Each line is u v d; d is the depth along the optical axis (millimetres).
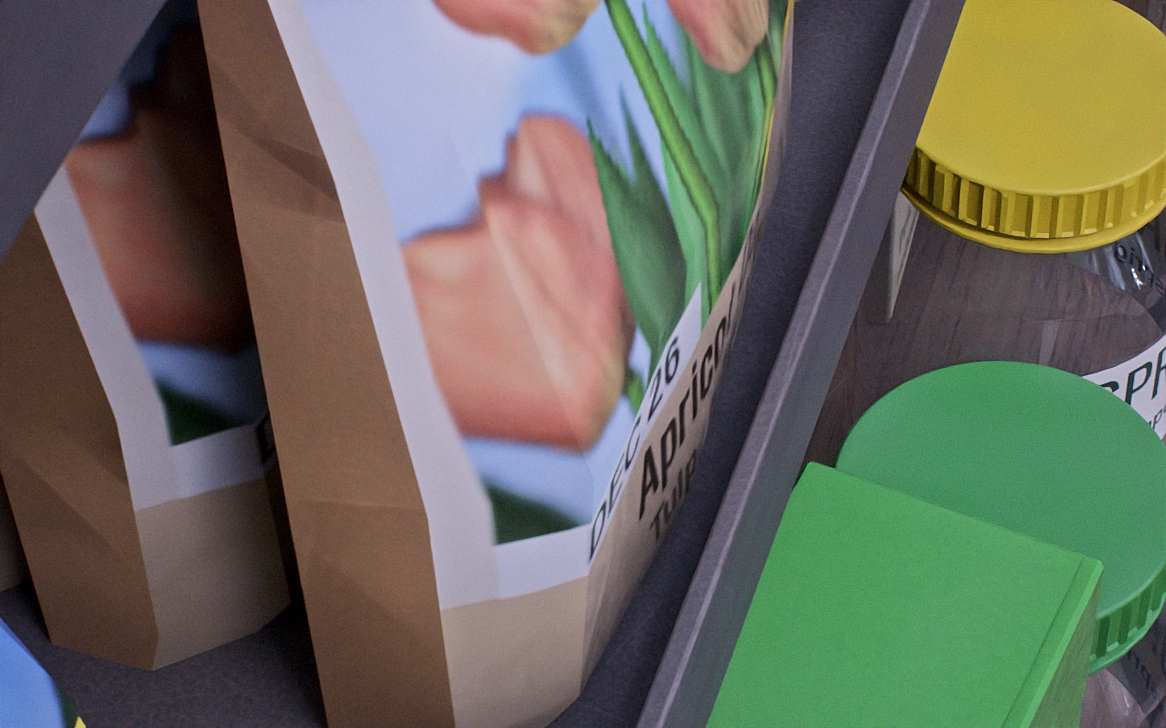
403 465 390
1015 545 530
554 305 386
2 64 177
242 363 414
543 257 382
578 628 425
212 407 417
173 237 396
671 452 448
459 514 398
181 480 426
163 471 423
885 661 514
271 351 381
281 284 371
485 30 366
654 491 445
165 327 404
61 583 448
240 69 344
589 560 414
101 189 387
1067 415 622
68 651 461
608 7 395
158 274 399
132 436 415
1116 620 592
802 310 480
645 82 409
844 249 493
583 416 396
